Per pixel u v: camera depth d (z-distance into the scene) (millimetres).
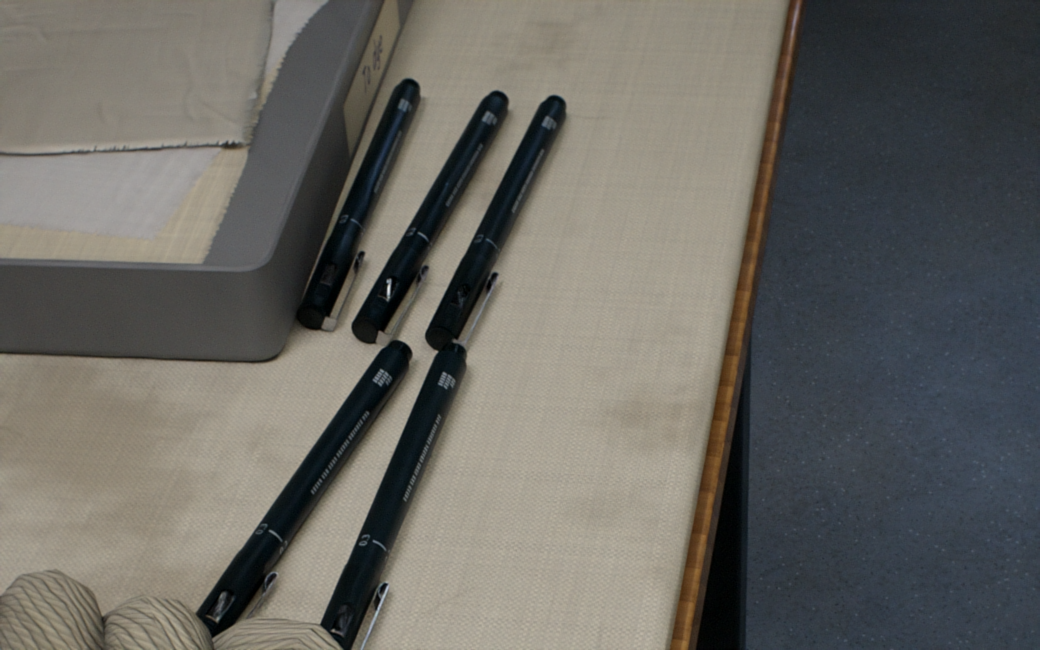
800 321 2085
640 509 576
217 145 717
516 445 600
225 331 628
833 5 2539
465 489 587
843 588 1804
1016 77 2389
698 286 650
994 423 1949
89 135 725
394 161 707
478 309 649
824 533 1857
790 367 2032
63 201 698
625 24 772
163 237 682
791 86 777
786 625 1777
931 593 1792
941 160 2276
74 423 622
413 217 675
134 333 634
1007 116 2331
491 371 626
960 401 1976
